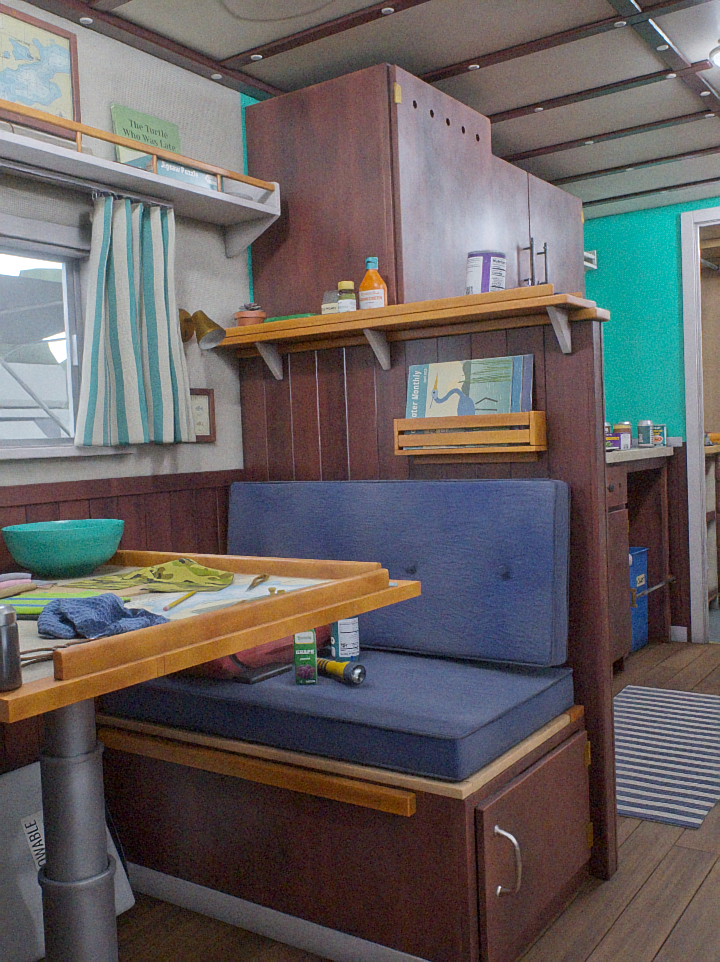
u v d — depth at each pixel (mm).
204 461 2457
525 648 1980
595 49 2453
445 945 1633
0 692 974
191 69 2413
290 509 2361
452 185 2565
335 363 2382
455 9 2190
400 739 1674
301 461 2463
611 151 3359
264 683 1967
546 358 2055
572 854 1937
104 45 2195
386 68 2331
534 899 1780
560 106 2873
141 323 2188
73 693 1008
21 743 1992
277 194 2426
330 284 2467
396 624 2165
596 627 2023
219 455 2505
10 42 1980
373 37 2324
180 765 1988
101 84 2187
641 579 4188
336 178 2436
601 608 2018
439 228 2503
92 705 1531
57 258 2139
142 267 2177
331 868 1769
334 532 2284
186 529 2401
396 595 1546
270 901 1863
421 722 1697
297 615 1339
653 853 2165
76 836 1497
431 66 2521
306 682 1933
